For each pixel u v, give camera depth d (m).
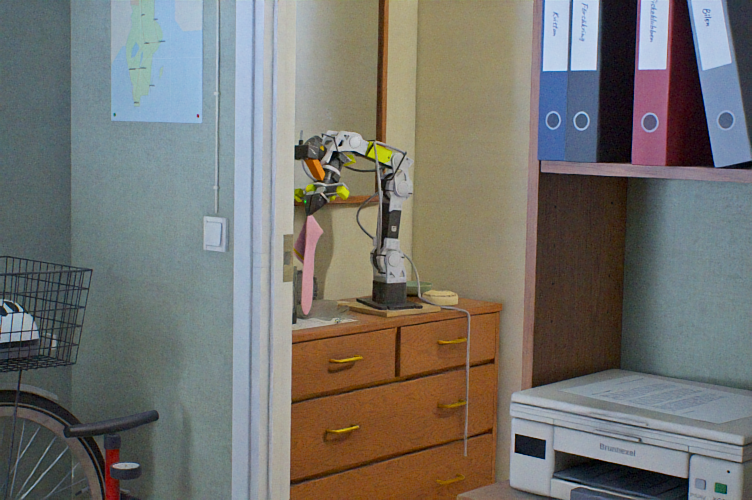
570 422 2.035
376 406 3.488
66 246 3.537
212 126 3.125
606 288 2.322
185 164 3.201
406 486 3.605
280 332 3.084
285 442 3.143
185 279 3.228
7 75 3.365
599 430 1.995
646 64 1.959
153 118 3.274
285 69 3.043
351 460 3.434
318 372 3.317
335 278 3.873
